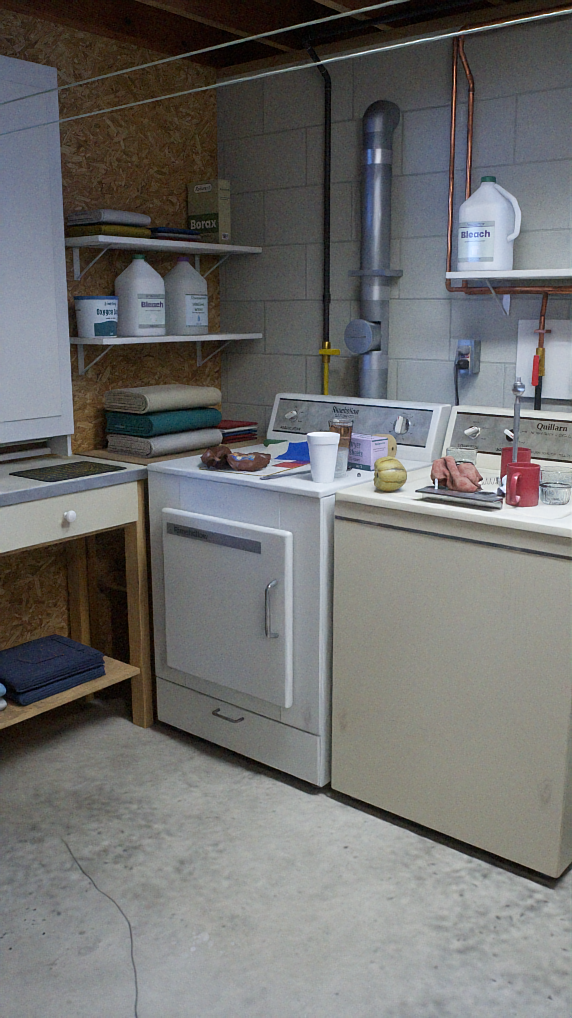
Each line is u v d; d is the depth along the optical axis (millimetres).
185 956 1944
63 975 1884
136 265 3022
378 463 2346
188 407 3094
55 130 2717
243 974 1890
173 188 3306
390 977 1880
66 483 2599
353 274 3023
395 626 2328
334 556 2418
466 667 2211
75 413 3107
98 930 2026
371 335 2967
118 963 1921
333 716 2520
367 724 2446
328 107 3046
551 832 2137
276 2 3030
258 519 2546
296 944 1982
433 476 2381
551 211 2668
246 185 3393
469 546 2147
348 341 3029
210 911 2094
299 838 2389
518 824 2192
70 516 2597
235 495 2587
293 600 2514
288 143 3235
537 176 2676
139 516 2868
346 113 3059
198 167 3388
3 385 2700
